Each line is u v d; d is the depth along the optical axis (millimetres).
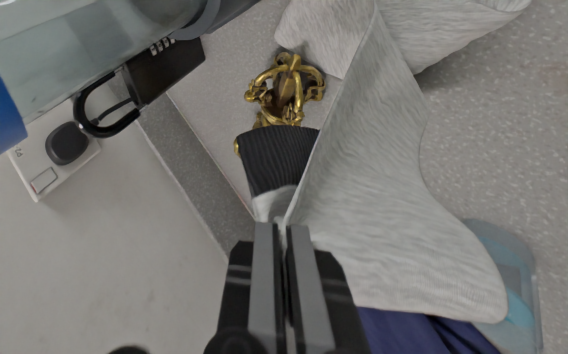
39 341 284
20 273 296
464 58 162
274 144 118
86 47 407
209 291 358
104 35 426
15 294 289
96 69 416
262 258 75
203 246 376
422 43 162
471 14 140
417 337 249
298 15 208
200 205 380
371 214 104
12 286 290
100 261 325
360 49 136
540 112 151
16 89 333
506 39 147
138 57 265
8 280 291
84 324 301
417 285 87
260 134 120
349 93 128
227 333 56
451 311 86
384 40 153
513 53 148
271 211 103
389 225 99
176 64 297
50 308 295
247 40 272
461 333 240
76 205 337
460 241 96
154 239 356
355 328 62
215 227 376
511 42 146
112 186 360
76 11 423
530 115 154
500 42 149
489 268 90
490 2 143
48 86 349
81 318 301
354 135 135
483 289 86
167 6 238
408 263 90
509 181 173
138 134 402
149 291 333
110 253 332
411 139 153
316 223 100
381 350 274
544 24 137
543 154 158
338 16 194
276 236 83
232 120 344
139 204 365
